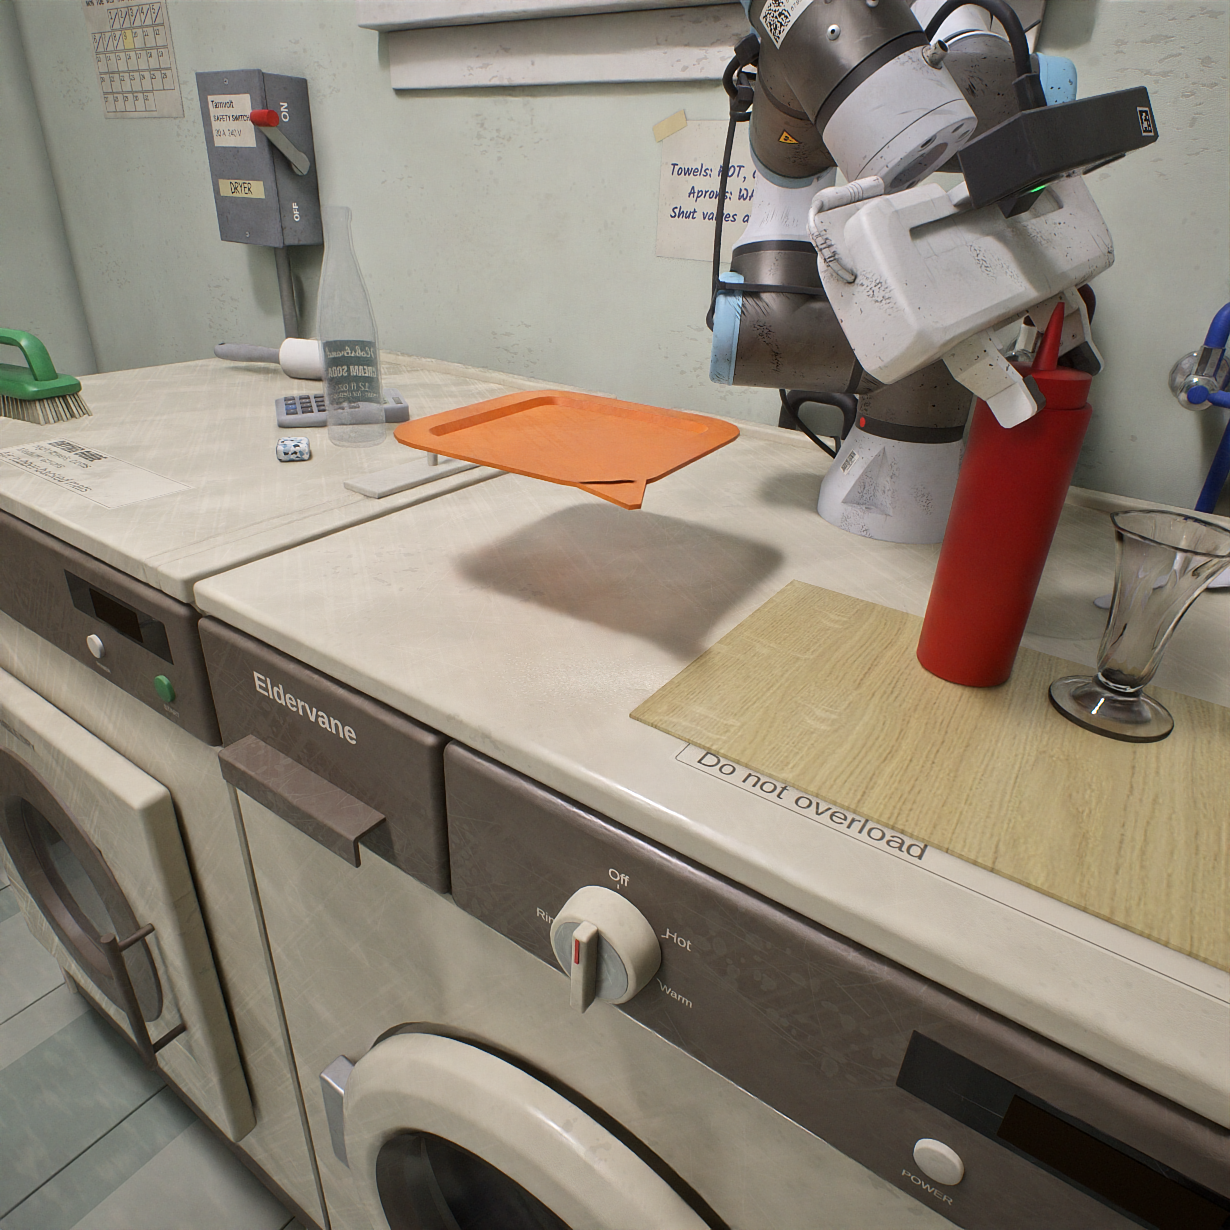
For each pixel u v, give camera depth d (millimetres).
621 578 592
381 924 578
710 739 416
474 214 1179
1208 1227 281
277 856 640
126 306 1802
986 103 460
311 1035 741
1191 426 787
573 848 411
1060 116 331
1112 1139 291
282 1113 880
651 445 555
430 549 623
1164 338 774
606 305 1109
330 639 495
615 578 591
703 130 950
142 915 796
